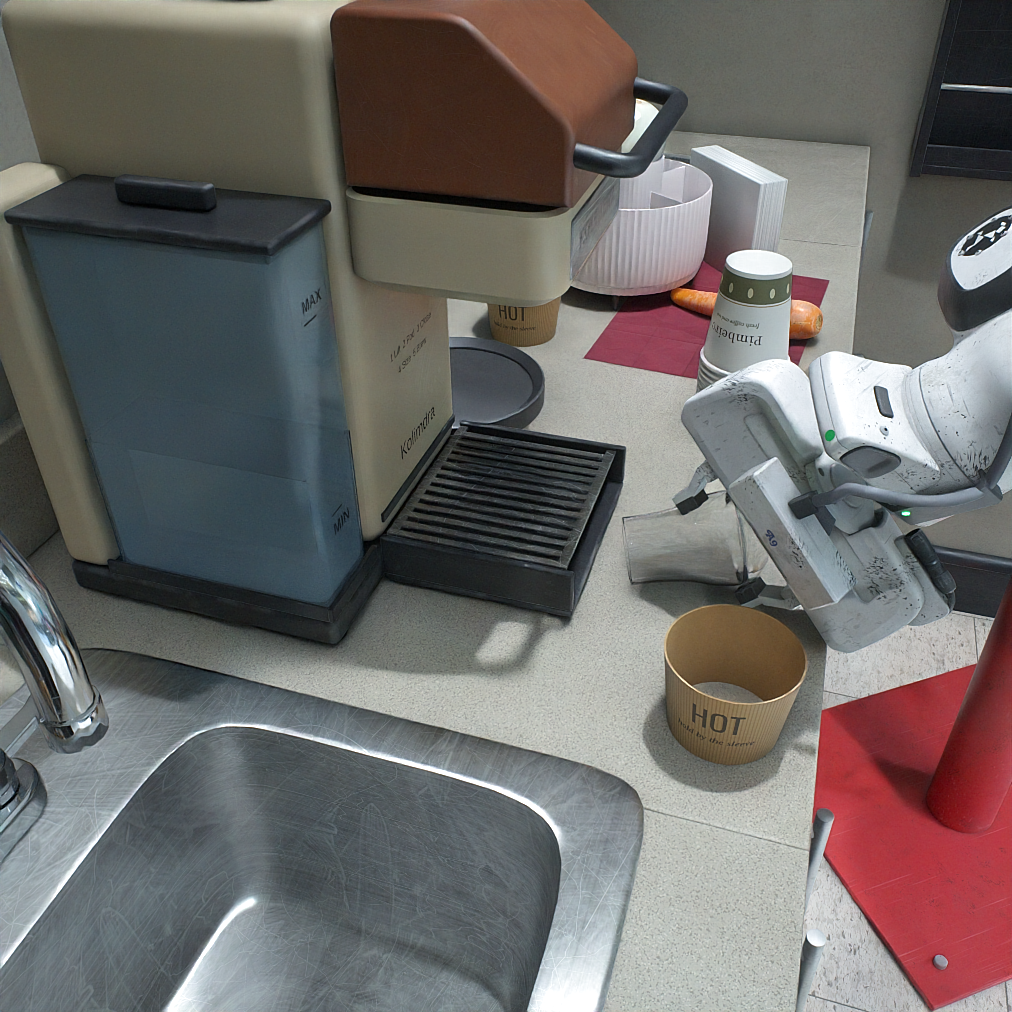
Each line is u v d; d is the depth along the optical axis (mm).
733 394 622
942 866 1561
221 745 630
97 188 579
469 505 742
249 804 660
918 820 1630
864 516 628
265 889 686
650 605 717
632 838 554
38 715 373
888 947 1461
